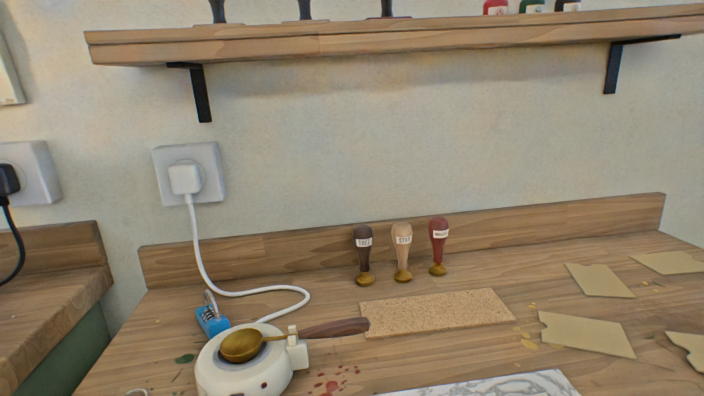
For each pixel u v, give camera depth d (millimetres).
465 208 657
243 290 581
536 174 657
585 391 372
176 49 418
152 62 421
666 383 378
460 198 650
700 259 598
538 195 670
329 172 603
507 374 396
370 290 562
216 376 362
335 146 592
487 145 628
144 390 400
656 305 494
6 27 487
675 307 489
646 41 542
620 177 683
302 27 429
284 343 401
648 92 640
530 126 628
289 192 604
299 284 589
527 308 500
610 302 504
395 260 646
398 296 543
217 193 552
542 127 632
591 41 536
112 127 538
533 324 469
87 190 559
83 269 569
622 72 623
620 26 482
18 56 498
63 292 509
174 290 592
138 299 622
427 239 641
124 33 406
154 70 524
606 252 632
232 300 557
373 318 490
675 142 677
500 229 656
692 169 699
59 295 502
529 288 544
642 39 547
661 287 531
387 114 589
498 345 437
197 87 530
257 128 567
